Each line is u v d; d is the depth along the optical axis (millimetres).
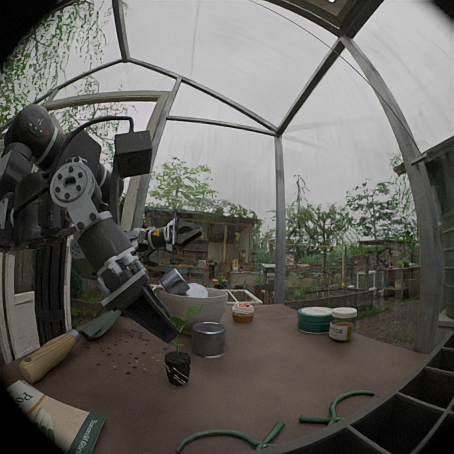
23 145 154
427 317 191
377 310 2648
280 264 852
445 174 1228
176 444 74
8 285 460
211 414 123
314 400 142
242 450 76
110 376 143
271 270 2592
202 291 433
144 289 137
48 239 143
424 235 229
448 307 807
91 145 337
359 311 2694
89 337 206
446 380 58
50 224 142
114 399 106
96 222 151
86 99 729
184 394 151
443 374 65
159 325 152
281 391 168
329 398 141
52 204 150
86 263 2055
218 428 103
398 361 175
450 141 937
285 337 361
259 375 210
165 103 863
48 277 249
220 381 190
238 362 248
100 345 208
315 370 212
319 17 362
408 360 167
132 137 180
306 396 152
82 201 142
